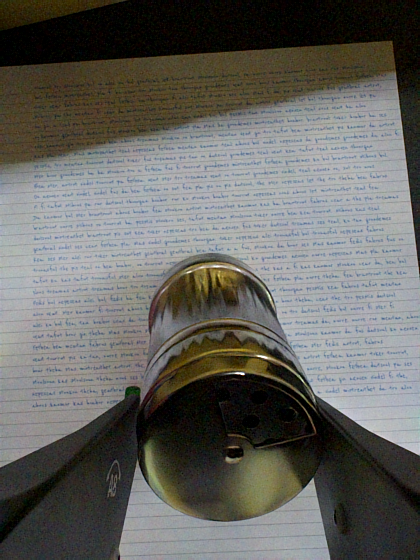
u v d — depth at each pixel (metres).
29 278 0.312
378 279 0.304
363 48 0.329
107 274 0.311
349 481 0.100
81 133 0.326
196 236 0.313
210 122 0.324
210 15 0.337
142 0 0.340
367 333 0.300
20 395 0.301
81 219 0.317
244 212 0.314
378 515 0.083
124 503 0.125
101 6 0.340
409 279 0.304
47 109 0.330
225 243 0.311
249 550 0.283
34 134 0.327
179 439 0.114
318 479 0.128
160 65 0.332
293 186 0.316
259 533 0.284
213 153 0.321
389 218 0.310
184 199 0.317
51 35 0.338
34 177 0.322
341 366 0.297
